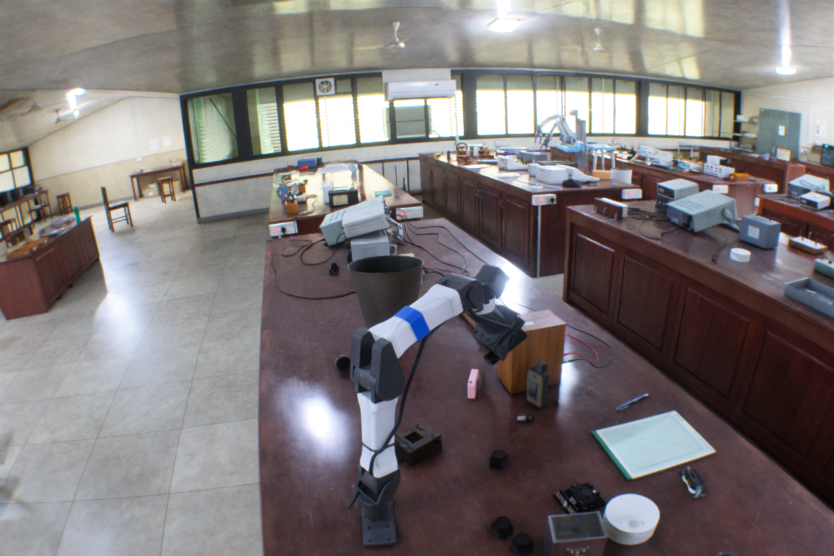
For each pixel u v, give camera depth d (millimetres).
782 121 8575
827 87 7490
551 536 844
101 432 2621
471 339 1829
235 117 7452
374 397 893
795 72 7469
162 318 4258
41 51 3482
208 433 2669
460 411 1417
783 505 916
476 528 999
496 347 1096
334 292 2324
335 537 984
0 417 2670
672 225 3243
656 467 1114
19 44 2942
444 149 8709
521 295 2190
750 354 2246
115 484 2199
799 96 8300
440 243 2971
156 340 3830
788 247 2746
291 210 3952
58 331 4061
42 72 4236
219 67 6130
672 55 7267
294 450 1270
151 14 3461
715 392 2538
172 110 11317
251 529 1994
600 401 1413
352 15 5021
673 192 3377
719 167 5335
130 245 7010
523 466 1180
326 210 4049
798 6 3106
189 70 5937
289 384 1584
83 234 5768
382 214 2631
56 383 3152
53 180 10907
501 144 8903
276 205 4426
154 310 4449
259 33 5102
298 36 5480
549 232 4619
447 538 976
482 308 1034
